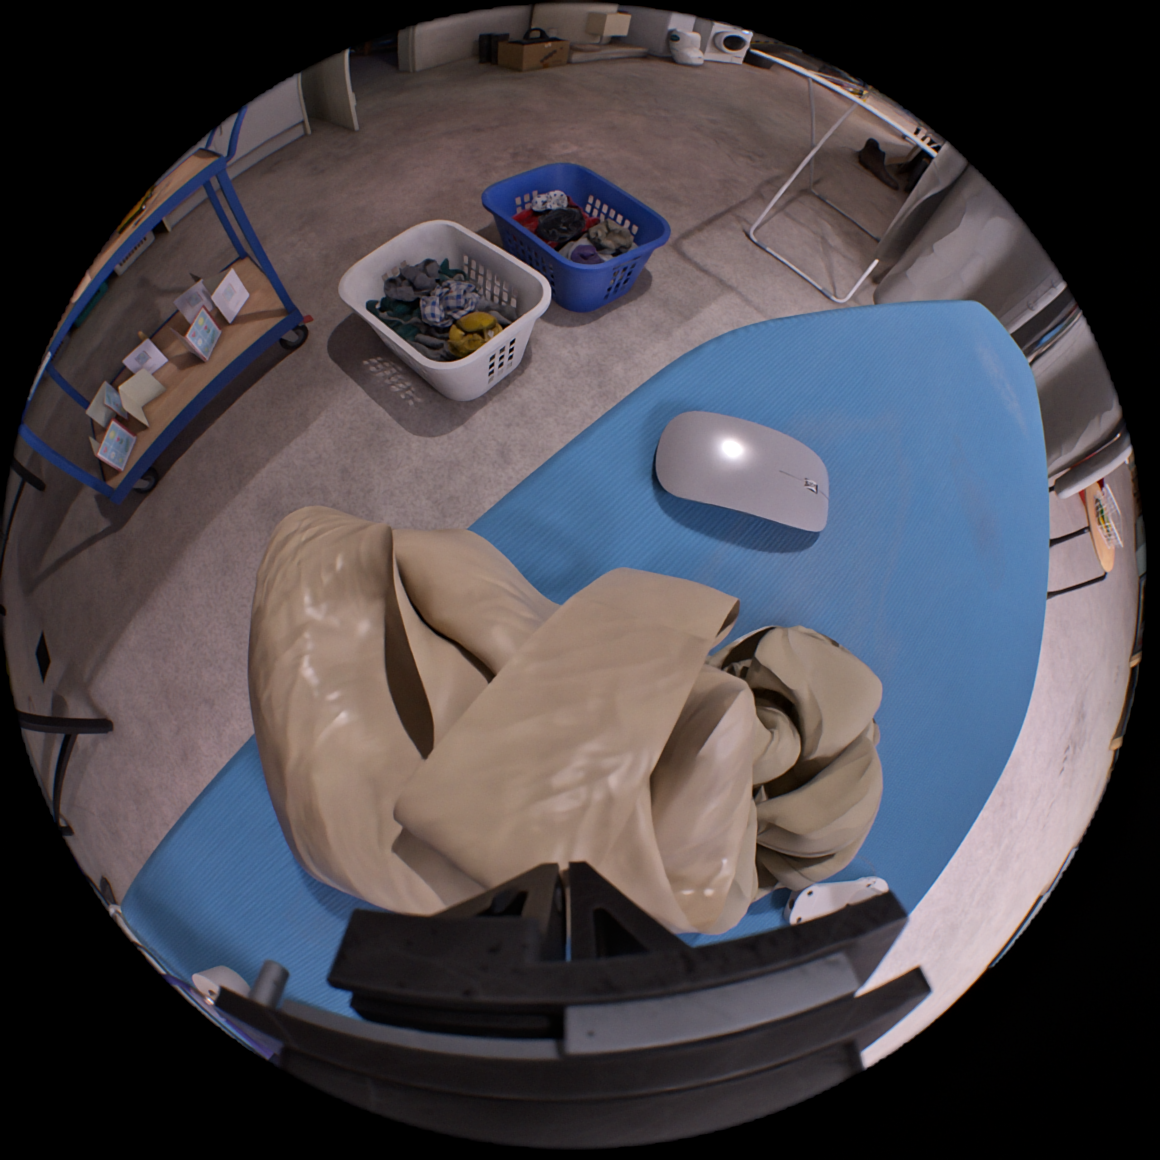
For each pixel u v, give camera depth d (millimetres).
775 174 1645
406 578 201
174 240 1366
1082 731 1220
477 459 1221
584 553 263
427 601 191
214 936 192
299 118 1380
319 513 258
